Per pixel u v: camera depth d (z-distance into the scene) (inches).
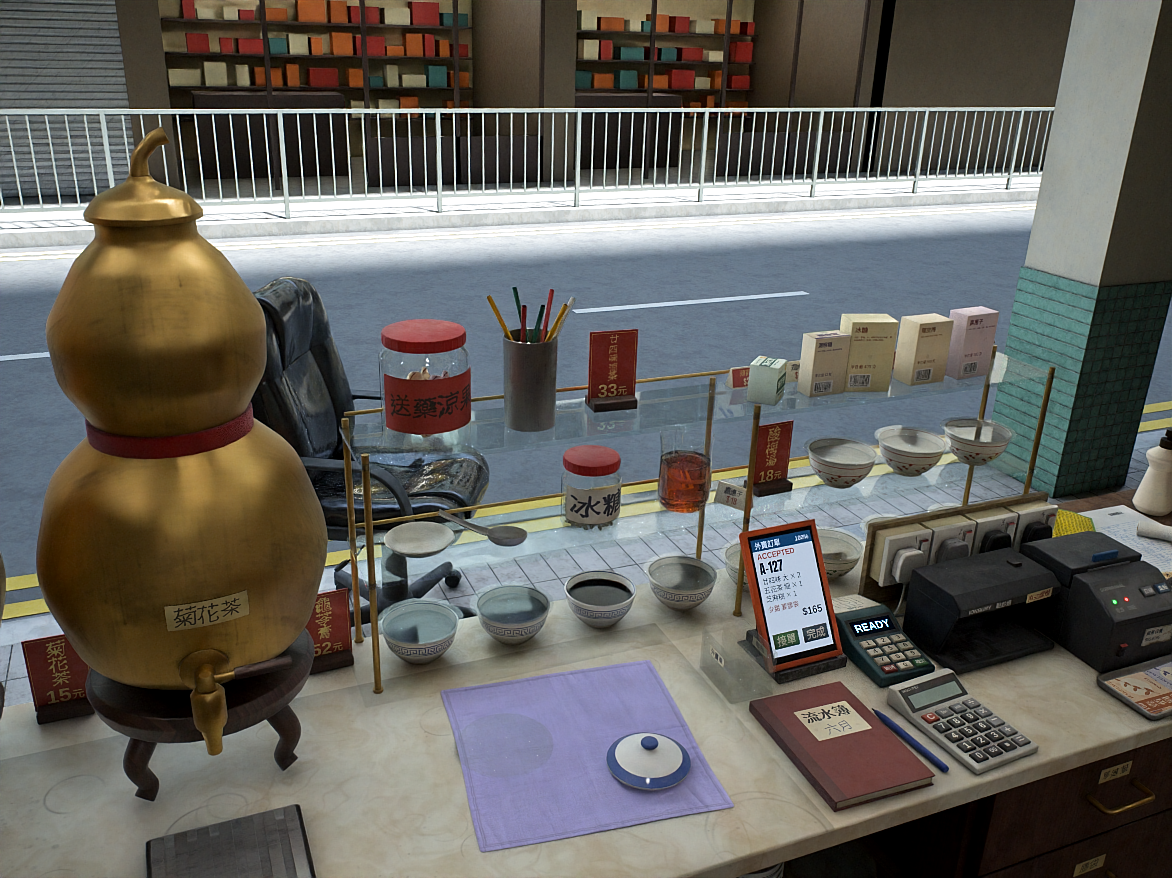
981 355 66.73
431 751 51.93
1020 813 54.91
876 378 63.49
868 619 61.36
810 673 58.80
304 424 110.80
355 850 45.59
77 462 43.23
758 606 58.86
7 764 50.17
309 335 116.70
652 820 47.74
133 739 46.51
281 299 109.74
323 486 117.45
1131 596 59.94
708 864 45.39
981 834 54.79
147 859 44.34
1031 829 55.89
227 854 44.34
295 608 46.00
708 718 55.04
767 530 59.94
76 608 42.18
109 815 47.17
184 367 40.47
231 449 43.85
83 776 49.53
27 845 45.33
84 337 39.65
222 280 42.04
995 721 54.40
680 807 48.60
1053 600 62.47
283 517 44.58
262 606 43.91
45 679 53.06
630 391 60.09
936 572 60.91
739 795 49.55
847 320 62.75
